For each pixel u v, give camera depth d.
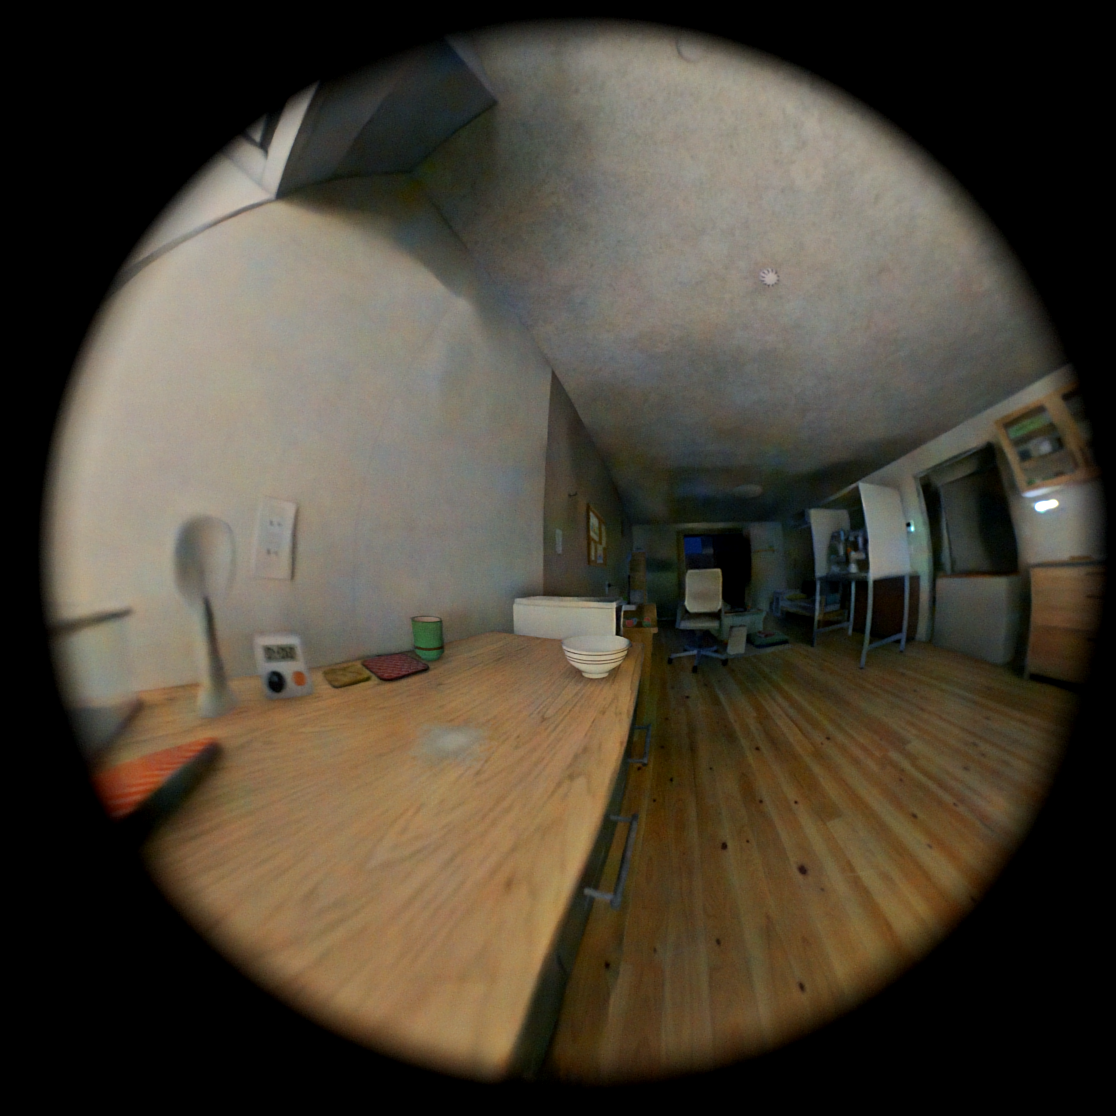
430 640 0.368
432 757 0.124
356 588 0.298
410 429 0.401
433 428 0.469
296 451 0.155
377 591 0.346
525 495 0.944
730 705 1.275
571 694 0.300
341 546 0.270
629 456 2.464
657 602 5.614
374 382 0.268
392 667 0.281
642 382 1.305
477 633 0.637
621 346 0.994
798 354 0.574
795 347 0.541
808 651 1.664
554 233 0.283
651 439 2.072
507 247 0.326
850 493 1.821
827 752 0.373
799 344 0.505
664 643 3.364
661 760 0.879
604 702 0.272
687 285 0.473
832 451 1.308
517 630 0.741
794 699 0.983
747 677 1.647
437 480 0.507
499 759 0.147
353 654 0.266
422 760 0.116
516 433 0.863
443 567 0.533
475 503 0.655
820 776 0.281
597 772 0.136
